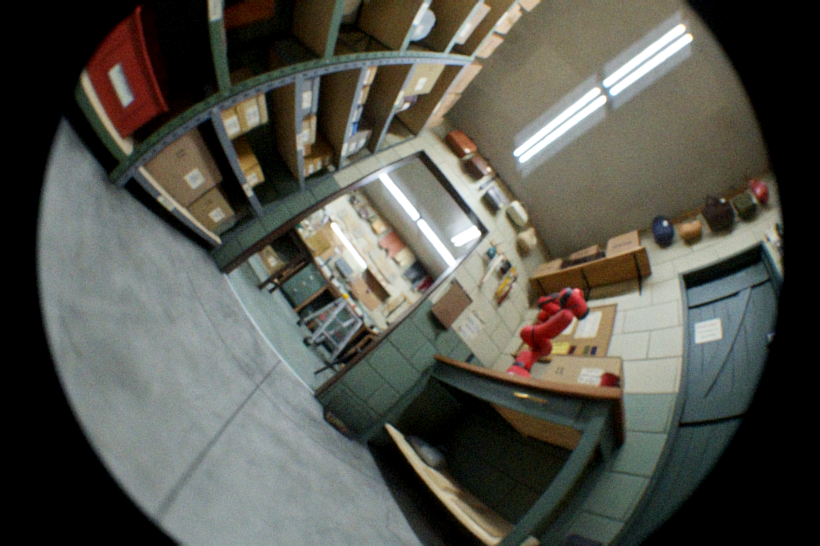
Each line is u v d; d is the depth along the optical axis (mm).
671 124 613
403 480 857
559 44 981
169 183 481
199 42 280
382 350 1418
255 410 494
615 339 932
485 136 2245
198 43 281
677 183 815
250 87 481
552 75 1257
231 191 1087
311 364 1777
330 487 405
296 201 1456
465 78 1419
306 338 2236
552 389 593
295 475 350
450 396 1495
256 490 186
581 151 1527
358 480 571
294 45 694
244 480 189
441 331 1624
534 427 655
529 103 1622
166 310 365
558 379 719
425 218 4094
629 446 323
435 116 1851
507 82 1623
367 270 4651
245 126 631
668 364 447
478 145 2393
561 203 2026
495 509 493
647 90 640
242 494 144
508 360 1650
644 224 1307
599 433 313
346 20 718
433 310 1589
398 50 790
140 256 315
